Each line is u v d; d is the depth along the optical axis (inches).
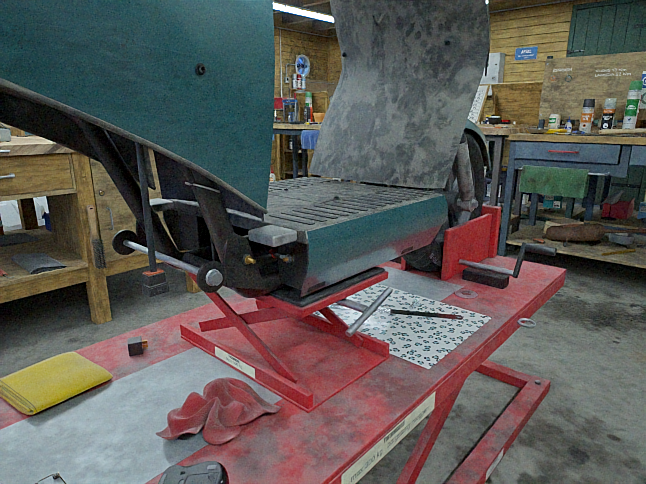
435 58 37.12
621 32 173.67
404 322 40.22
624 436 54.57
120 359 34.28
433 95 37.34
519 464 50.22
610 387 64.37
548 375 67.35
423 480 48.04
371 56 40.68
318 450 24.96
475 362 36.37
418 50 37.60
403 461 50.68
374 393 30.06
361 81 41.99
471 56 36.64
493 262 56.66
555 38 188.98
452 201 49.83
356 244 27.78
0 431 26.46
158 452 24.80
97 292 82.52
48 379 30.14
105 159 27.77
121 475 23.22
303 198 33.78
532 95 121.87
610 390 63.67
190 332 36.32
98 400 29.32
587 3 179.01
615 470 49.36
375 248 30.03
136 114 17.37
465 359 34.57
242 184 22.36
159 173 31.42
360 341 34.79
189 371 32.62
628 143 88.78
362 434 26.21
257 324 39.46
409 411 28.88
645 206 119.78
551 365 70.03
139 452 24.80
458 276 51.77
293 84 250.56
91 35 15.23
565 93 110.53
